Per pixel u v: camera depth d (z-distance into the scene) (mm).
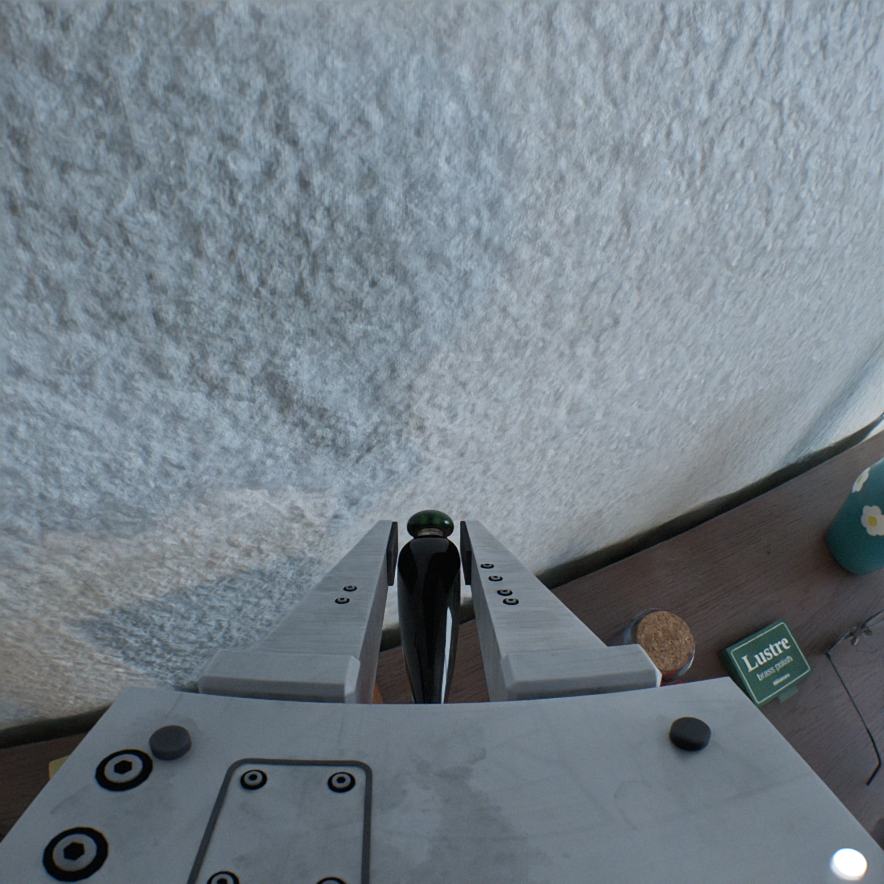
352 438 219
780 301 273
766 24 129
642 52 129
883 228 257
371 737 65
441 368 208
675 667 314
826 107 166
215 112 103
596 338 232
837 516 472
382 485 255
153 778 52
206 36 88
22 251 104
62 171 95
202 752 58
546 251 181
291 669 84
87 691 307
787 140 175
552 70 126
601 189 167
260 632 332
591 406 276
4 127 80
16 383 129
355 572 141
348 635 104
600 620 421
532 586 132
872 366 450
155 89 92
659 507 463
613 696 74
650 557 465
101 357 139
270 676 81
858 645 410
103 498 182
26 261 106
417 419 227
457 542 340
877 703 370
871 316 352
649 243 197
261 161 118
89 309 126
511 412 251
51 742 300
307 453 214
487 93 127
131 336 139
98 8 72
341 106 115
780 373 352
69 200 101
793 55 141
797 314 294
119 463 173
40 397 138
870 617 404
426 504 286
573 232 179
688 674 392
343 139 123
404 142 130
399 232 153
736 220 204
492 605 120
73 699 310
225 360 162
